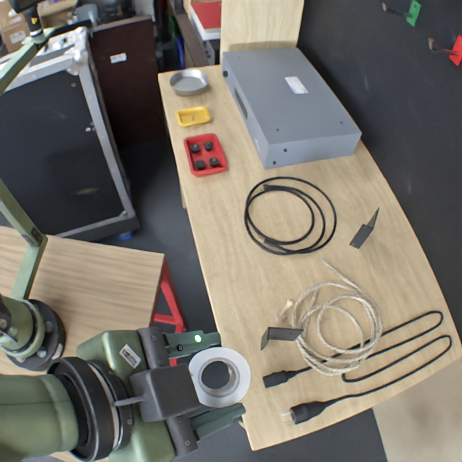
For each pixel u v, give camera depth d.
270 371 0.593
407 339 0.616
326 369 0.580
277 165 0.834
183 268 1.558
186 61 1.986
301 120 0.810
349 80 0.879
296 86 0.885
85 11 1.923
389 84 0.711
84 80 0.862
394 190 0.810
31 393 0.136
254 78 0.896
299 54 0.984
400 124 0.718
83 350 0.207
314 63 1.049
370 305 0.646
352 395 0.553
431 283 0.688
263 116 0.810
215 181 0.812
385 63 0.697
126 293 0.755
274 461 1.121
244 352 0.612
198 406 0.193
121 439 0.161
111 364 0.188
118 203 1.403
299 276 0.694
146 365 0.206
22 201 1.164
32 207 1.215
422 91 0.605
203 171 0.798
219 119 0.925
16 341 0.524
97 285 0.761
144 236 1.635
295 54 0.982
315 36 0.980
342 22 0.806
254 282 0.685
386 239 0.745
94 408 0.150
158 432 0.181
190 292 1.500
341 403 0.558
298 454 1.136
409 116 0.676
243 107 0.889
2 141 0.902
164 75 1.036
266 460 1.124
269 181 0.817
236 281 0.685
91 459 0.147
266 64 0.938
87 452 0.157
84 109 0.951
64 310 0.723
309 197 0.789
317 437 1.173
